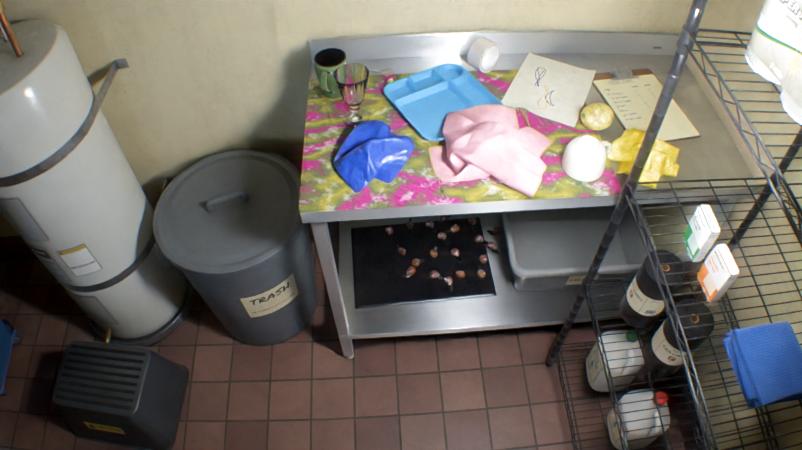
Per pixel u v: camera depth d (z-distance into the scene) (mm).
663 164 1337
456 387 1968
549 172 1364
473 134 1319
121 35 1517
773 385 880
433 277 1995
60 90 1285
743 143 1409
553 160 1389
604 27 1617
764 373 896
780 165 1196
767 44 767
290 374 2006
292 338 2095
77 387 1697
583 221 2149
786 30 717
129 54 1575
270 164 1824
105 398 1678
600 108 1403
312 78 1609
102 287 1754
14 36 1193
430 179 1355
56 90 1269
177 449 1823
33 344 2061
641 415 1500
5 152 1233
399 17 1567
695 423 1683
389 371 2010
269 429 1877
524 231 2128
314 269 2087
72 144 1380
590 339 2067
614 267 1811
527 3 1546
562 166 1371
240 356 2049
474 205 1324
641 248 1924
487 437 1852
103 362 1758
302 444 1845
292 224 1674
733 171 1367
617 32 1616
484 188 1335
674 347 1254
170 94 1718
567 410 1763
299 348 2070
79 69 1384
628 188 1222
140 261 1817
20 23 1355
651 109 1506
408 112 1501
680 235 1829
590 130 1456
